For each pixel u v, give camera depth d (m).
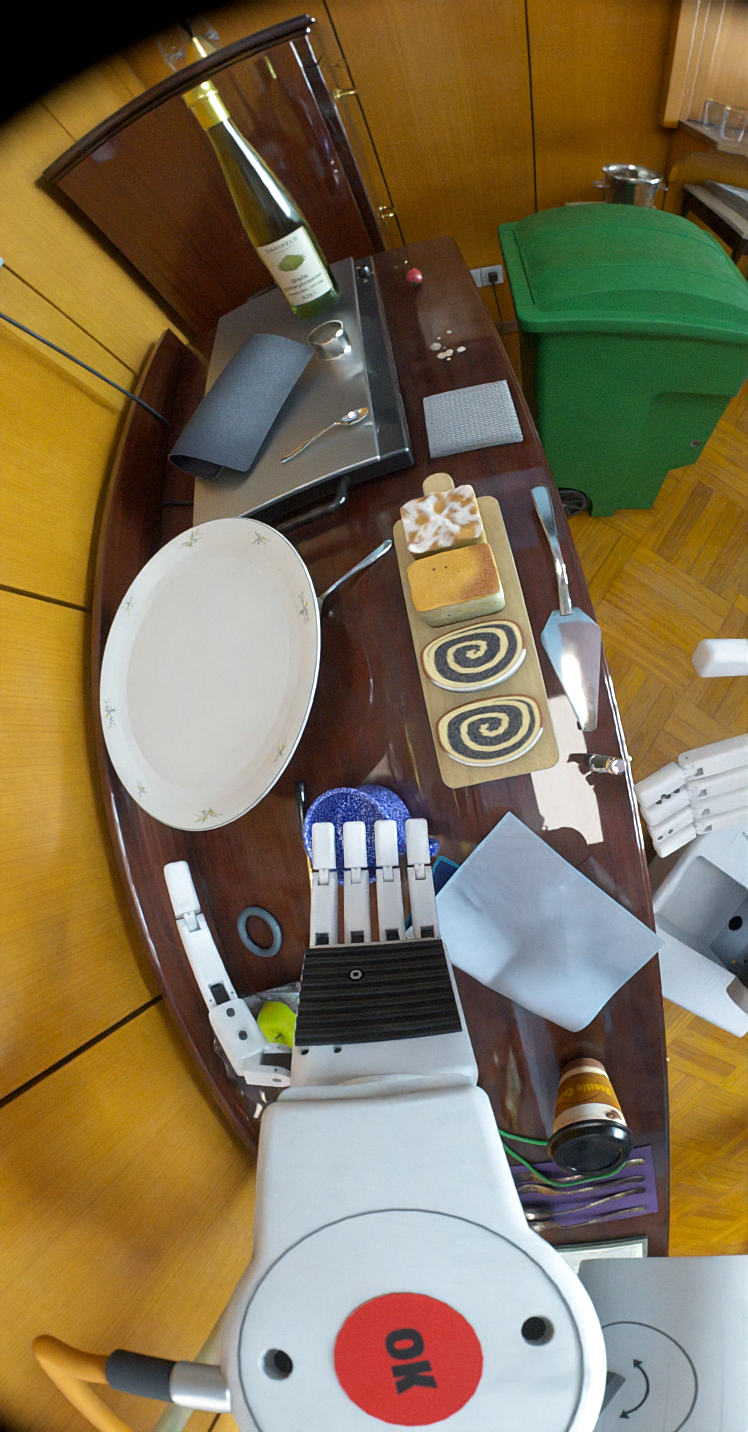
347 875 0.231
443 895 0.376
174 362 0.351
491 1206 0.064
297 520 0.333
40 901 0.232
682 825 0.240
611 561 1.196
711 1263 0.053
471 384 0.345
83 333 0.195
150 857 0.348
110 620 0.321
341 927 0.401
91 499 0.302
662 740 1.223
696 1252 1.371
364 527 0.369
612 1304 0.053
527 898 0.376
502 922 0.379
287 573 0.280
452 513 0.305
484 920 0.380
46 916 0.234
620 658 1.218
